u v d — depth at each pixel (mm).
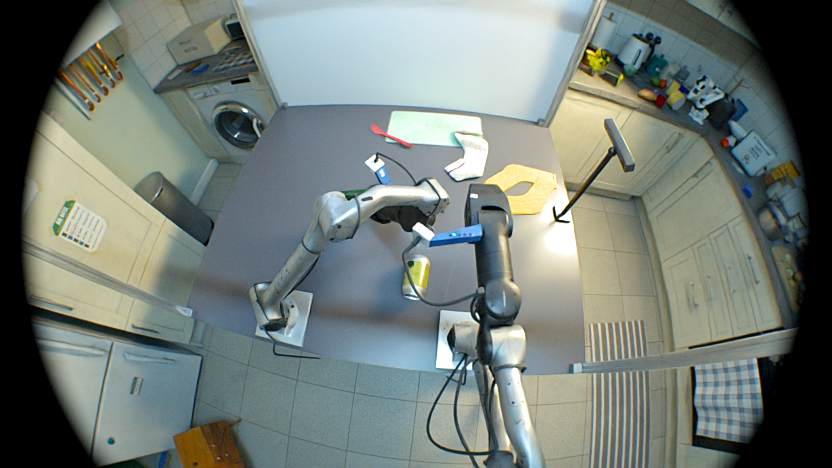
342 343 686
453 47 845
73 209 516
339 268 784
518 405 301
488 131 1052
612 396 1177
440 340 684
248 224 851
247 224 851
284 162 977
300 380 1263
